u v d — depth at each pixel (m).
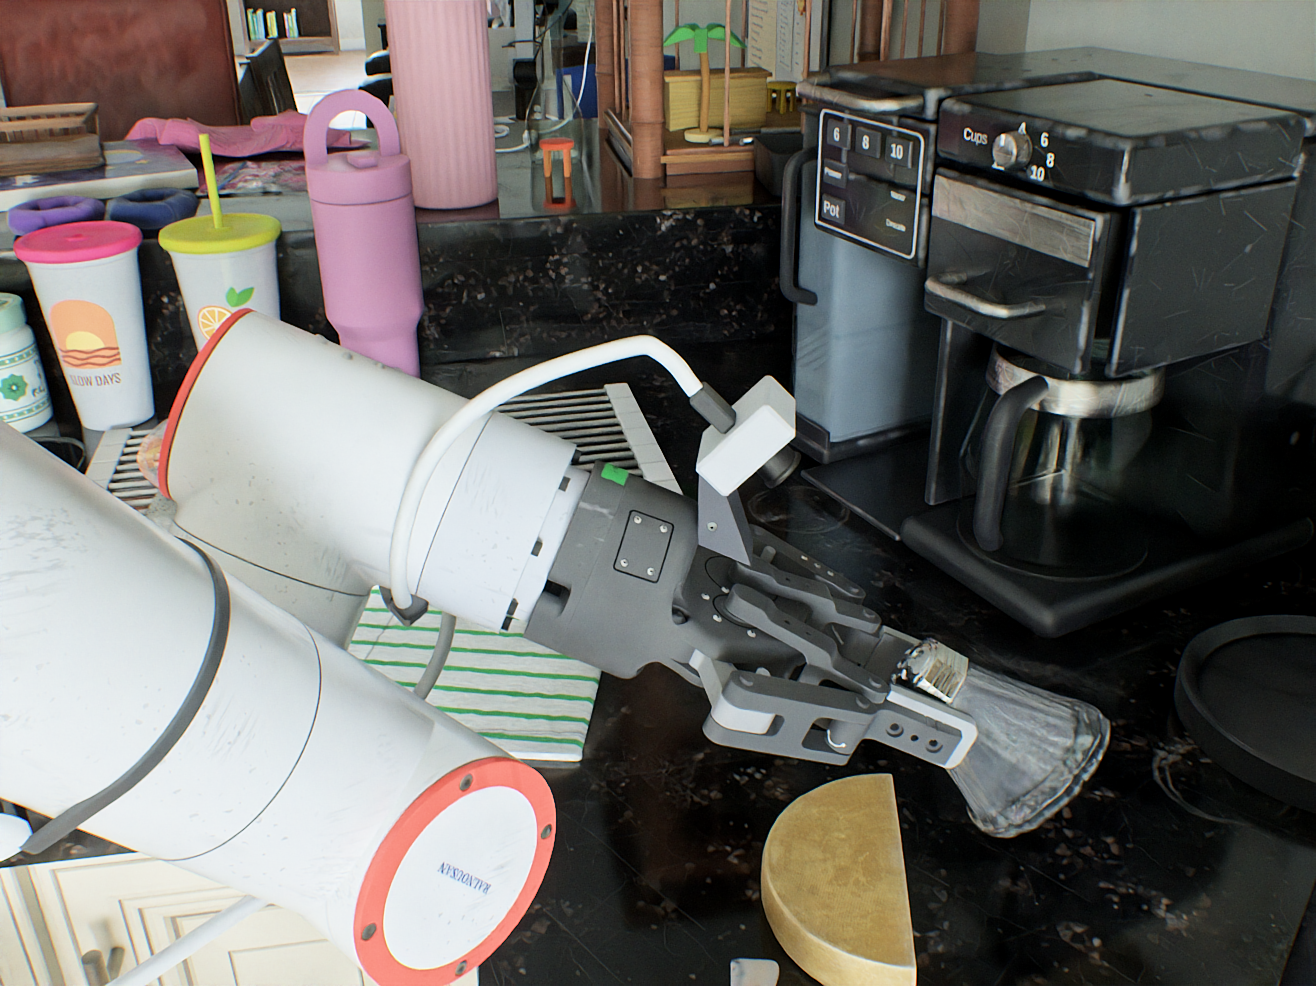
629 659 0.457
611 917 0.612
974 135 0.759
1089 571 0.833
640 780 0.703
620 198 1.280
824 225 0.918
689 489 1.028
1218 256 0.728
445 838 0.373
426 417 0.450
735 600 0.462
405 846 0.361
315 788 0.337
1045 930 0.600
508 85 4.066
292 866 0.347
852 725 0.441
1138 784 0.693
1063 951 0.588
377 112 1.113
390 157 1.126
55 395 1.233
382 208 1.094
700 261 1.296
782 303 1.333
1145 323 0.721
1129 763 0.709
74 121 1.477
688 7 3.164
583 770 0.712
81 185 1.299
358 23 10.465
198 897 0.759
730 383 1.235
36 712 0.270
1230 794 0.684
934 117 0.793
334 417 0.440
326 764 0.339
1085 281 0.702
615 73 1.542
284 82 3.618
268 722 0.320
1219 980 0.571
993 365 0.823
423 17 1.162
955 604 0.864
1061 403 0.783
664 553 0.449
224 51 2.085
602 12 1.551
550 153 1.383
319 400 0.441
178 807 0.310
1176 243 0.706
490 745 0.396
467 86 1.201
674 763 0.716
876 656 0.506
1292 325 0.790
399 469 0.439
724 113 1.358
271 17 10.073
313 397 0.441
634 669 0.462
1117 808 0.676
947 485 0.924
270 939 0.788
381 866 0.356
